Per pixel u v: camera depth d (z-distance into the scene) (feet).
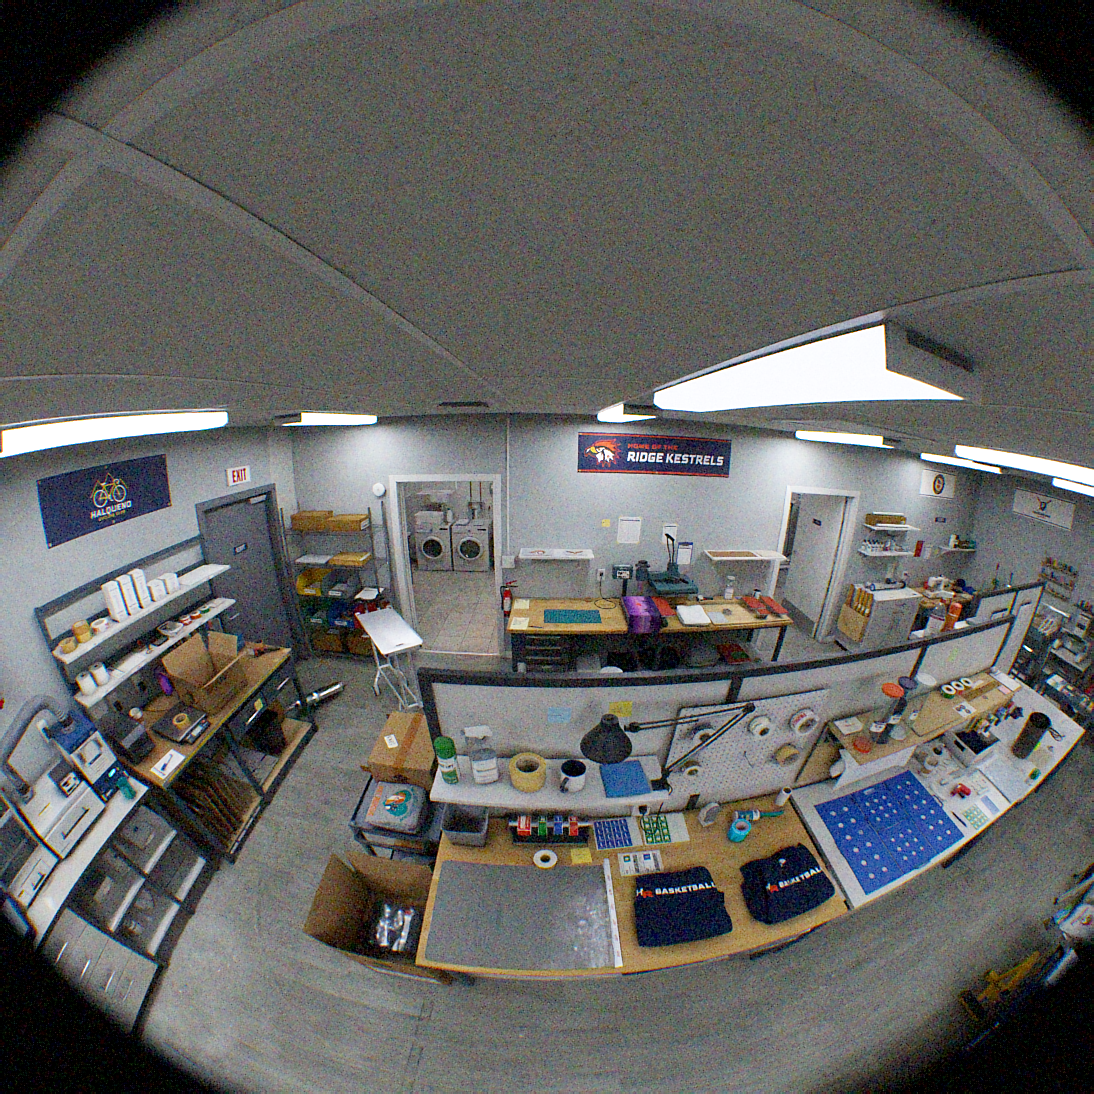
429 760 5.093
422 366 3.066
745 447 11.875
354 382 3.647
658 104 0.335
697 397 3.520
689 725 3.969
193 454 6.941
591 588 13.080
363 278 1.090
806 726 3.982
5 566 1.807
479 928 2.706
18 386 0.574
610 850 3.962
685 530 12.604
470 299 1.455
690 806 4.575
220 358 1.716
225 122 0.193
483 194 0.660
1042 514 8.516
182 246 0.505
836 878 2.832
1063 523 7.289
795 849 3.262
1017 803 2.741
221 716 5.349
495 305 1.555
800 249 0.763
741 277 1.055
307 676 11.316
